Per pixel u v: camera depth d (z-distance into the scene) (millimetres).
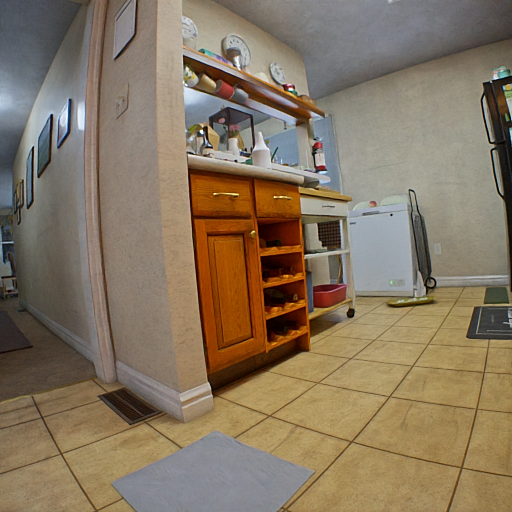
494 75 2019
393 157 3229
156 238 1002
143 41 1039
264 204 1376
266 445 809
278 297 1632
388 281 2815
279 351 1534
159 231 987
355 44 2583
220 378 1250
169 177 1005
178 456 771
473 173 2657
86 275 1338
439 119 2826
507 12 1831
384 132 3267
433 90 2821
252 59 2220
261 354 1437
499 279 2543
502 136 1817
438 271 2983
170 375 1014
